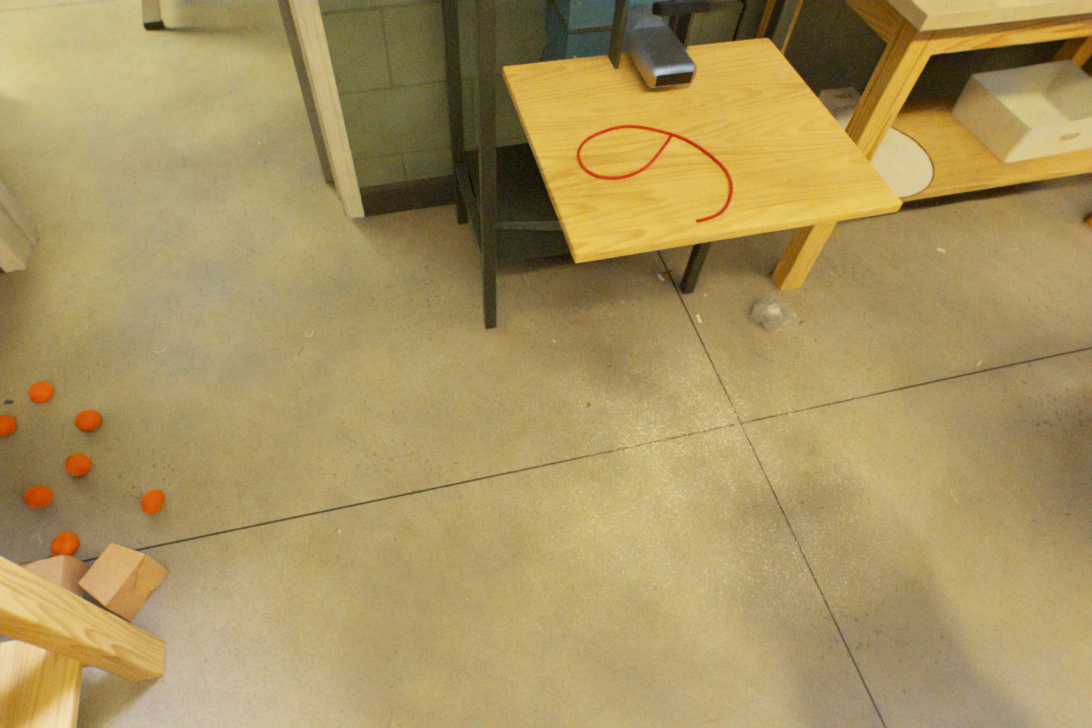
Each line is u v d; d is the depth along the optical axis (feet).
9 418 4.970
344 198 6.176
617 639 4.298
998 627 4.396
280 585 4.431
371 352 5.520
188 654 4.170
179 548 4.550
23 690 3.445
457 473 4.928
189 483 4.821
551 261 6.146
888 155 5.862
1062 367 5.624
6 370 5.325
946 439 5.197
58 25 8.217
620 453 5.057
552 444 5.085
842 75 6.432
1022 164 5.918
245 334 5.590
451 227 6.361
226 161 6.827
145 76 7.642
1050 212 6.730
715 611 4.413
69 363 5.379
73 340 5.509
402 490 4.840
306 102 5.889
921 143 6.045
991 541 4.733
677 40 3.580
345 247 6.180
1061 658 4.295
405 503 4.785
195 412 5.155
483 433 5.122
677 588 4.493
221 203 6.474
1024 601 4.498
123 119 7.183
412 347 5.559
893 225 6.551
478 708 4.048
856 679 4.194
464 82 5.543
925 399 5.403
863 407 5.344
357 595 4.410
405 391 5.316
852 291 6.043
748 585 4.516
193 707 4.002
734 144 3.361
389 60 5.225
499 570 4.532
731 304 5.915
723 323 5.791
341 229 6.311
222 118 7.228
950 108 6.369
